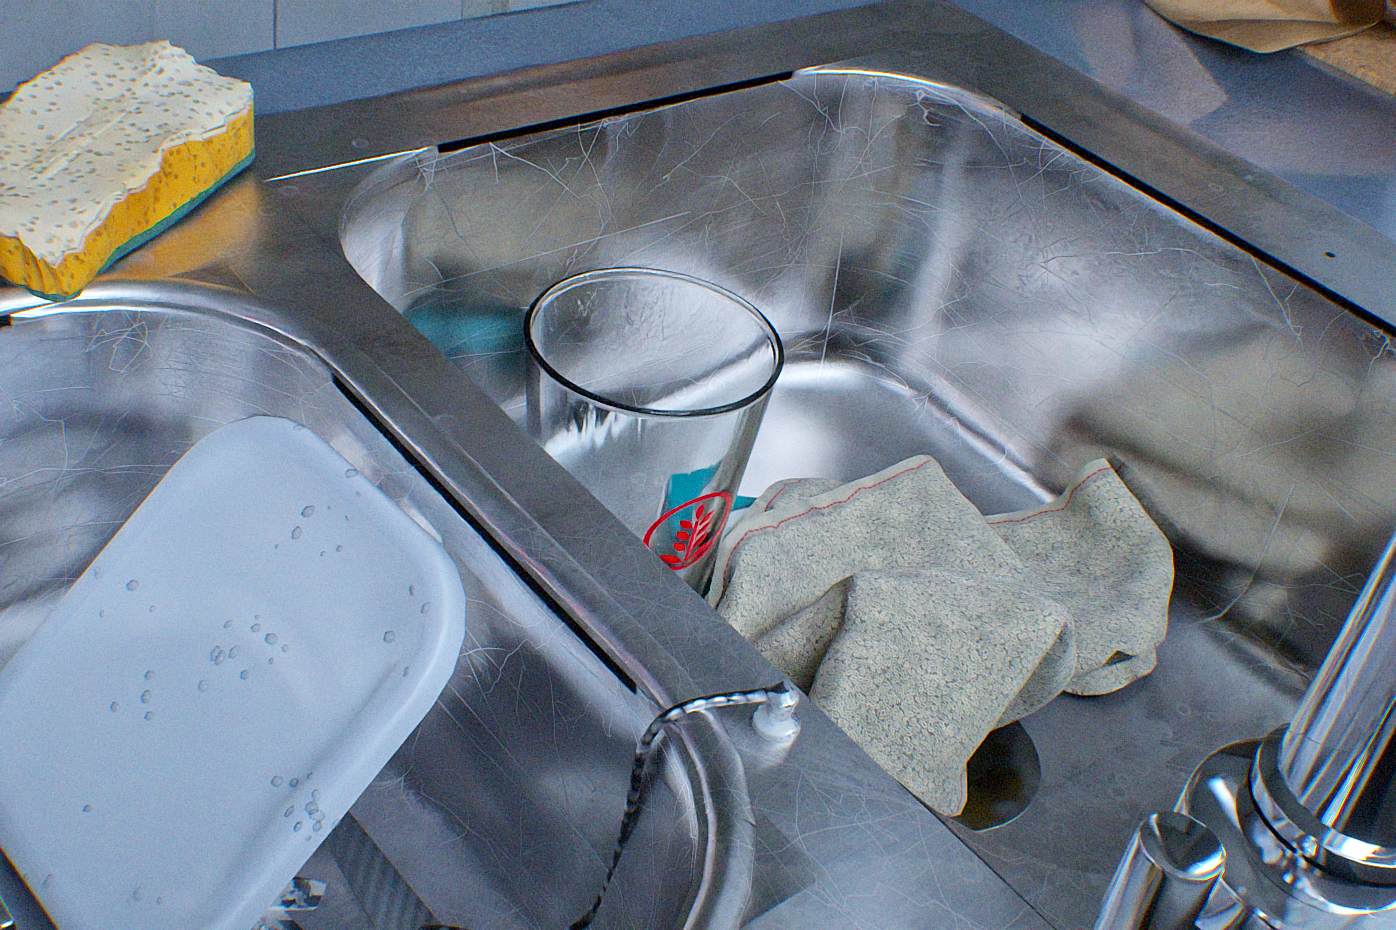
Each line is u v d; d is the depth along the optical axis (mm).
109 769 452
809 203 746
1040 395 730
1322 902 267
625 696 397
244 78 621
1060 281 707
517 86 645
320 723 431
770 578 602
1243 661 673
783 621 571
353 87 629
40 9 1951
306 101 614
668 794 382
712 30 729
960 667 543
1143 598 653
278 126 586
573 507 442
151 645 464
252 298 492
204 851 429
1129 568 676
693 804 368
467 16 2364
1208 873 214
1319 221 660
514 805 448
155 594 471
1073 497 712
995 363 746
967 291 748
